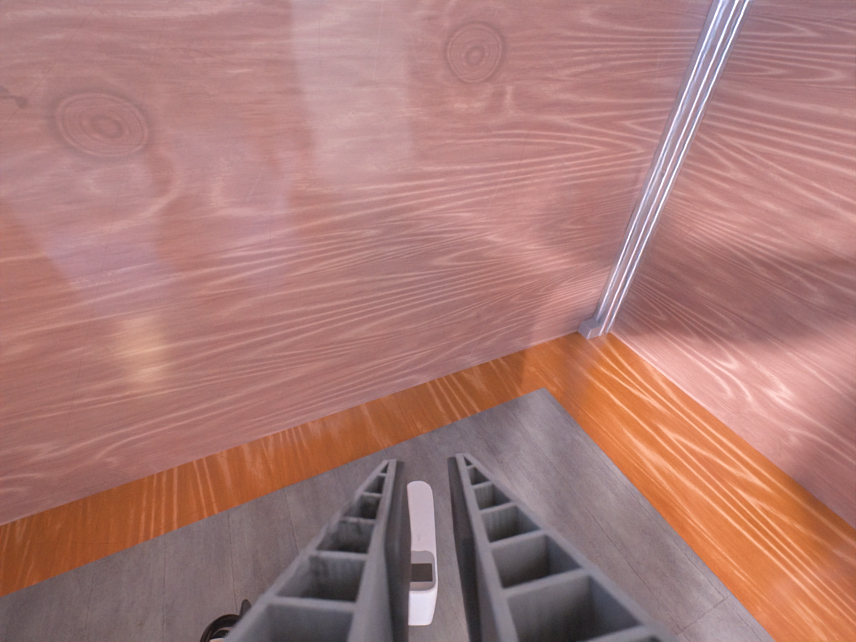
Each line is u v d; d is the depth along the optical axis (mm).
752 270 528
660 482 538
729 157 519
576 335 770
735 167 516
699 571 453
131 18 275
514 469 545
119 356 412
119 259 359
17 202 306
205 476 526
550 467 549
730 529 492
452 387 658
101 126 301
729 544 478
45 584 426
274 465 541
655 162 581
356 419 603
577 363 711
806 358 498
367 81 361
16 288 338
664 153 571
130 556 449
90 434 451
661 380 684
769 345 532
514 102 435
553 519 494
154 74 296
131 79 293
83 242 340
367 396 622
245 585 430
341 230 436
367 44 344
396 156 414
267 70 324
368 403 628
